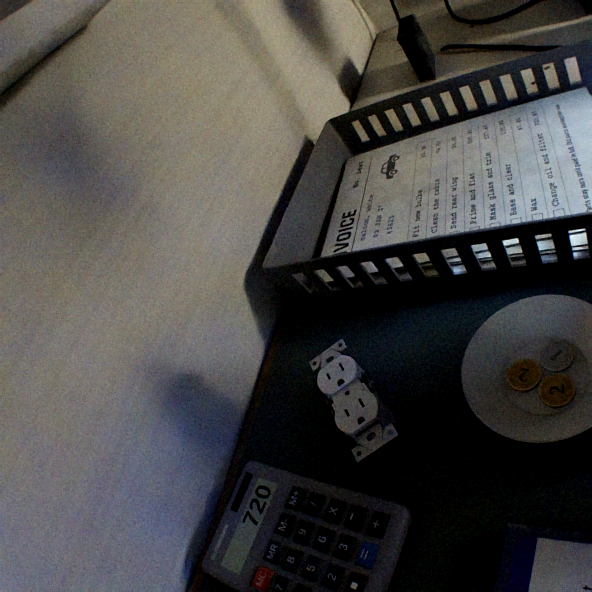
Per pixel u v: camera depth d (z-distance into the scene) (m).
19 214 0.278
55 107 0.304
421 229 0.417
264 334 0.473
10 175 0.273
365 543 0.272
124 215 0.350
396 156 0.513
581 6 0.525
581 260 0.301
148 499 0.333
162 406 0.359
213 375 0.408
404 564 0.264
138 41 0.373
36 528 0.257
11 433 0.256
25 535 0.250
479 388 0.293
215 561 0.318
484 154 0.429
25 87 0.283
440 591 0.241
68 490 0.281
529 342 0.302
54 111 0.303
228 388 0.421
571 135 0.376
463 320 0.352
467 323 0.348
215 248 0.430
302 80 0.601
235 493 0.349
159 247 0.376
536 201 0.357
